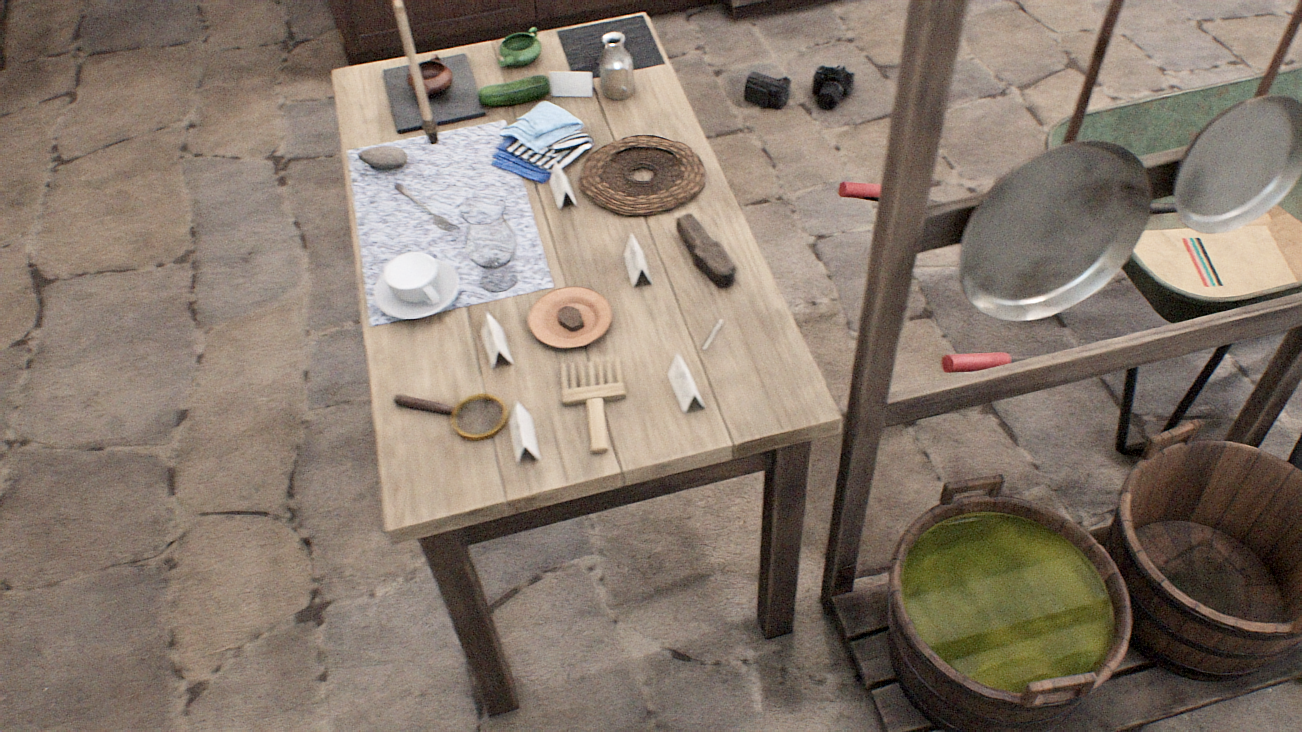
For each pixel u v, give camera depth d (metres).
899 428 2.527
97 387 2.743
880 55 3.529
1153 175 1.463
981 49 3.517
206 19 3.887
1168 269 2.356
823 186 3.119
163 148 3.390
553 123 2.035
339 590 2.323
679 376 1.640
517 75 2.239
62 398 2.725
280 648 2.242
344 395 2.684
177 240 3.100
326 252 3.037
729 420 1.613
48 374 2.782
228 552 2.400
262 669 2.213
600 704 2.123
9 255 3.098
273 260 3.025
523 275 1.842
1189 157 1.396
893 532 2.343
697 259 1.811
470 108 2.151
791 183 3.134
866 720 2.076
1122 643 1.772
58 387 2.751
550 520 1.697
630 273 1.829
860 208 3.045
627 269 1.842
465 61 2.260
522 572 2.326
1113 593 1.855
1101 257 1.473
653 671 2.161
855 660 2.070
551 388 1.673
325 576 2.347
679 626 2.222
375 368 1.720
